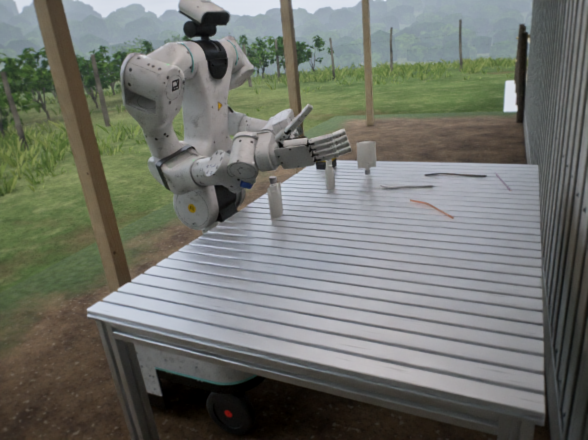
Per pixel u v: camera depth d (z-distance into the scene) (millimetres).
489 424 666
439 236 1173
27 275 3036
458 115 7071
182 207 1497
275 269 1088
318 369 759
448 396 670
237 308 940
